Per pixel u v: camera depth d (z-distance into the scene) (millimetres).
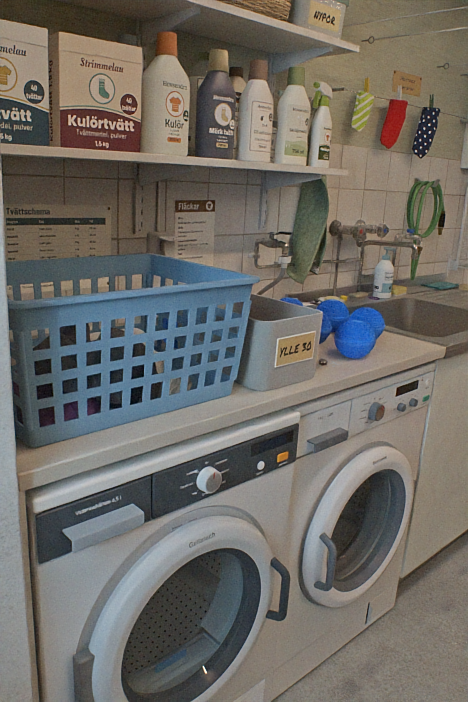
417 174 2456
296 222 1996
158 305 992
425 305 2308
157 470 1022
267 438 1206
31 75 1099
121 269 1326
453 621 1878
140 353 1075
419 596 1990
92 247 1522
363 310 1627
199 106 1411
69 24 1344
